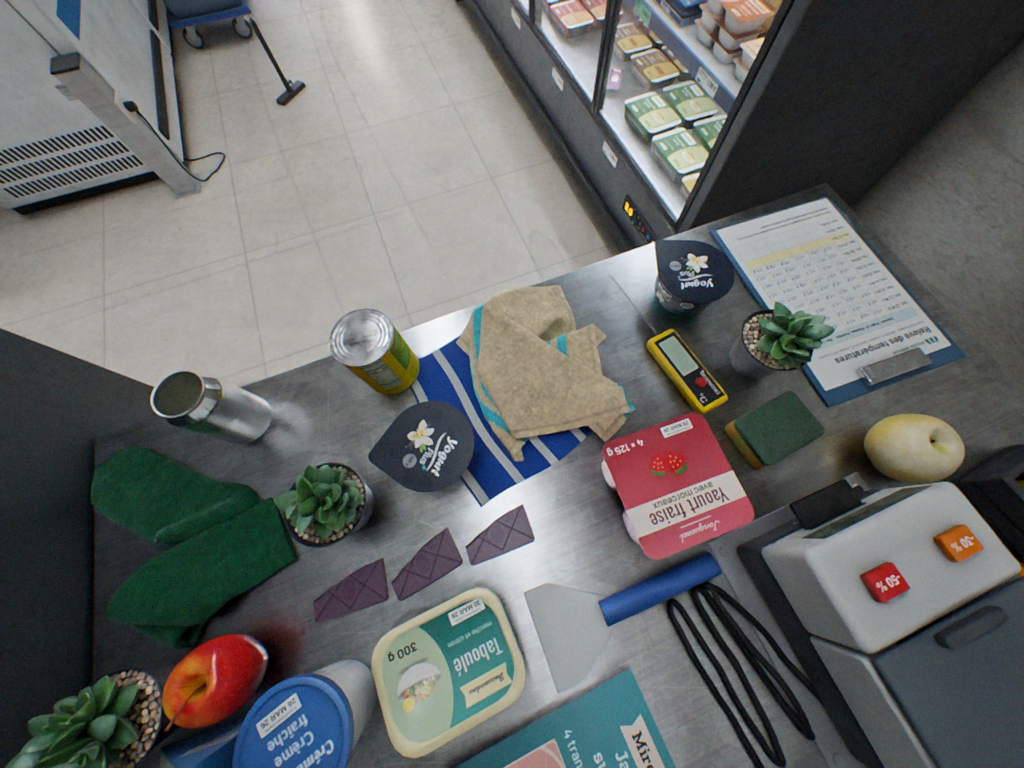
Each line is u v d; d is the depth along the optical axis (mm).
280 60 2223
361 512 416
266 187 1859
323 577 441
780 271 587
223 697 347
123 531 462
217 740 336
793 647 403
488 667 362
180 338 1557
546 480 479
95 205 1824
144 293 1639
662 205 1212
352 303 1612
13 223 1787
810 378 523
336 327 447
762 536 437
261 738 312
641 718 379
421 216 1784
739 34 1083
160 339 1556
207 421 417
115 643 420
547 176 1870
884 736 321
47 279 1669
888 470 448
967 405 511
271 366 1508
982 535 334
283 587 438
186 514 461
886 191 1345
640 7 1284
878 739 329
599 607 421
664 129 1391
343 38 2297
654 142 1360
